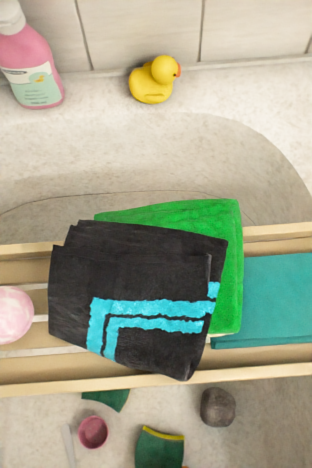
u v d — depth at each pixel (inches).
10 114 25.23
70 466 34.27
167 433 34.81
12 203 30.78
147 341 19.07
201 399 34.74
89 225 19.40
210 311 18.62
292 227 21.06
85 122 25.45
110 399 34.70
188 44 24.44
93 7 21.72
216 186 30.30
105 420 35.27
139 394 35.81
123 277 18.07
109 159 28.20
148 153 27.89
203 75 25.69
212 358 20.03
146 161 28.59
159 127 25.95
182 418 35.15
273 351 20.05
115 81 25.74
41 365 20.16
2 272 21.66
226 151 26.92
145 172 29.64
